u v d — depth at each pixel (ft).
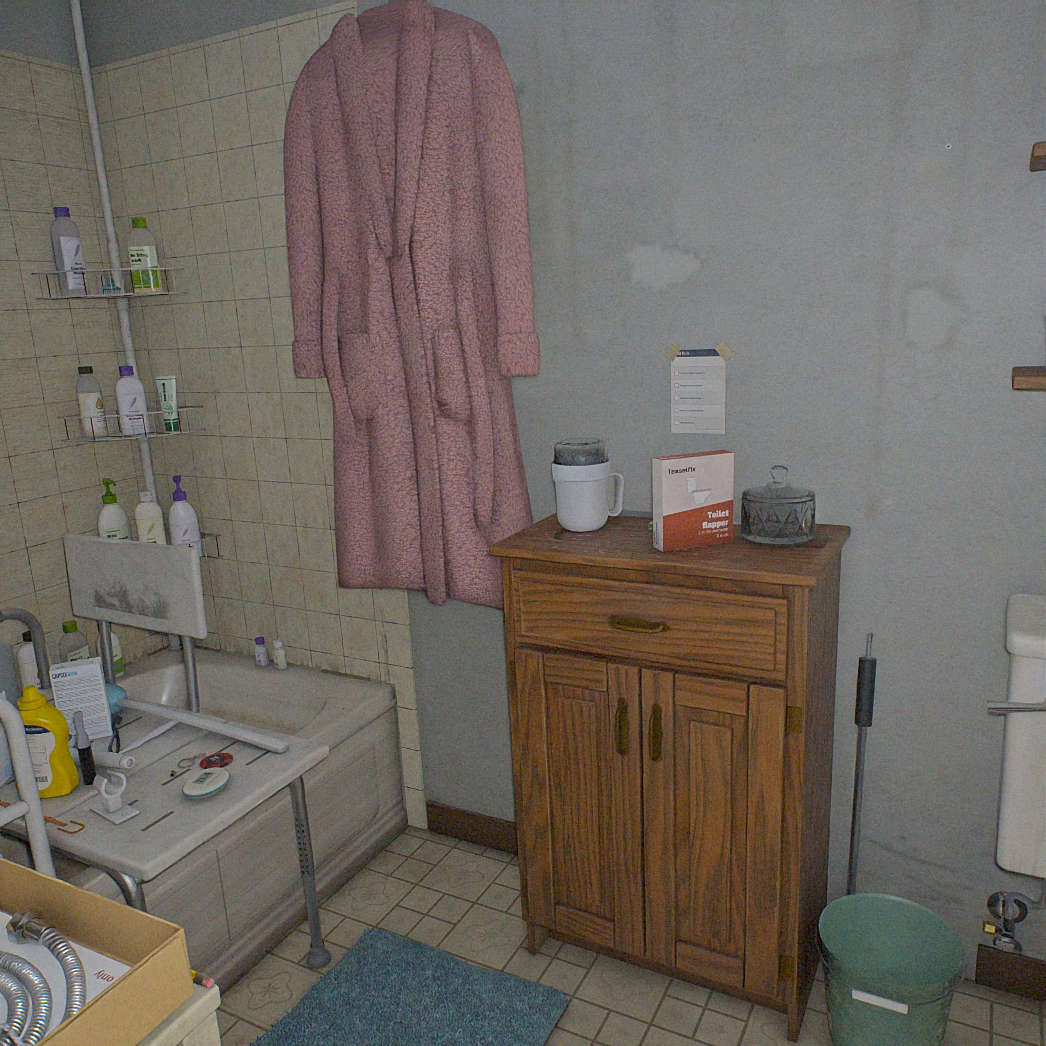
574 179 5.276
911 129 4.400
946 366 4.580
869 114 4.470
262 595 7.368
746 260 4.922
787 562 4.351
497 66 4.875
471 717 6.653
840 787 5.406
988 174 4.294
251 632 7.541
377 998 5.323
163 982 2.182
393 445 5.794
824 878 5.443
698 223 4.997
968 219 4.378
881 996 4.481
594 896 5.179
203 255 6.772
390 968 5.577
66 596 7.043
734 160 4.826
